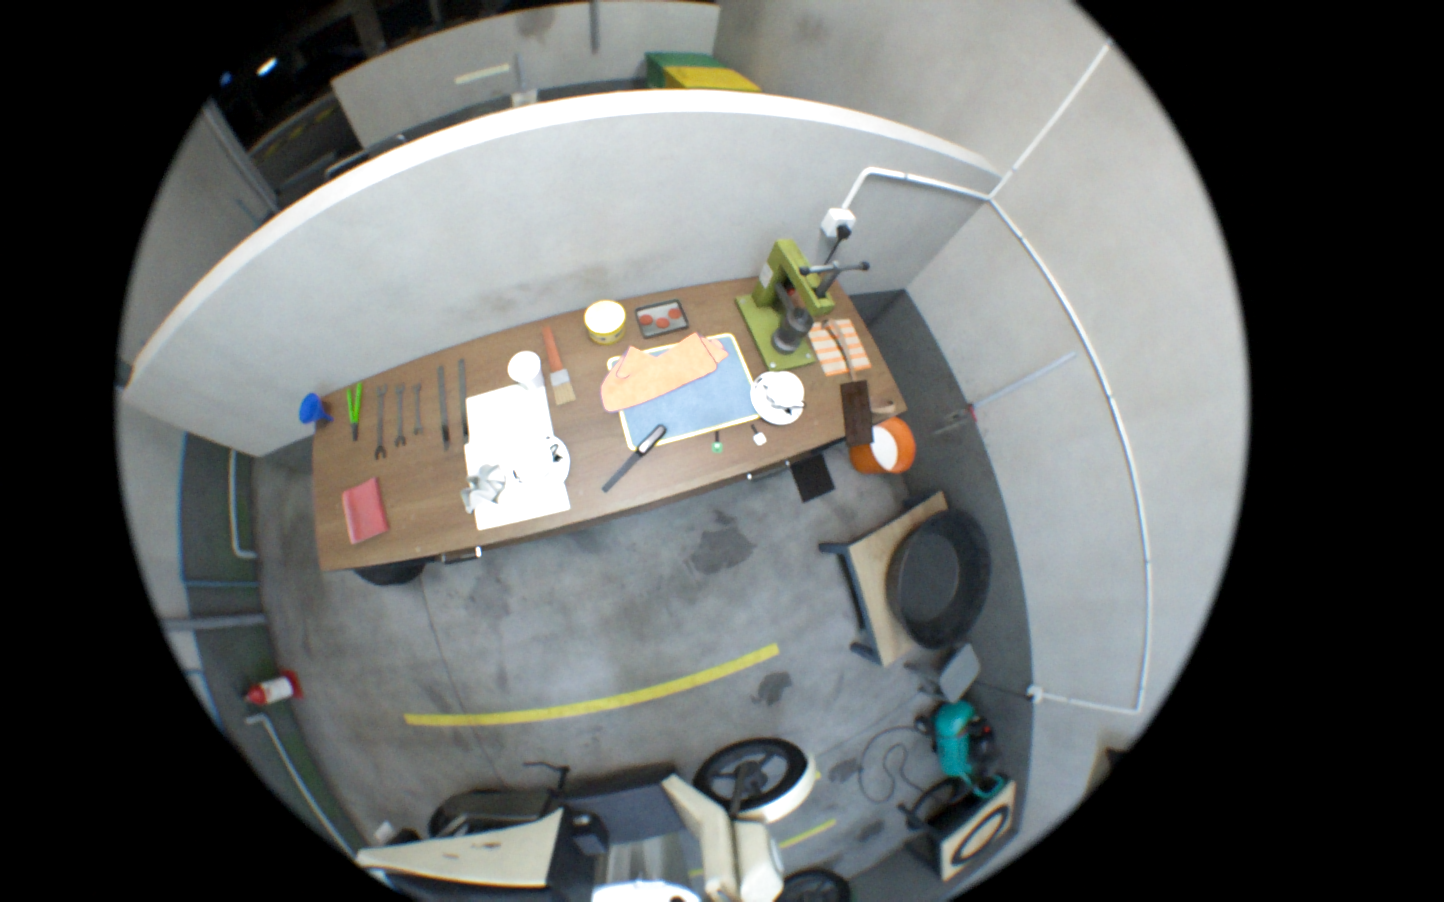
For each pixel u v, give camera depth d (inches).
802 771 29.92
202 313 8.97
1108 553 19.84
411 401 27.85
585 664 46.24
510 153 15.82
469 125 15.10
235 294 10.78
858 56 35.34
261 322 14.45
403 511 24.20
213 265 29.66
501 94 67.09
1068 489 27.47
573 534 54.25
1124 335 17.17
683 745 41.77
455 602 46.68
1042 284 26.91
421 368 29.15
